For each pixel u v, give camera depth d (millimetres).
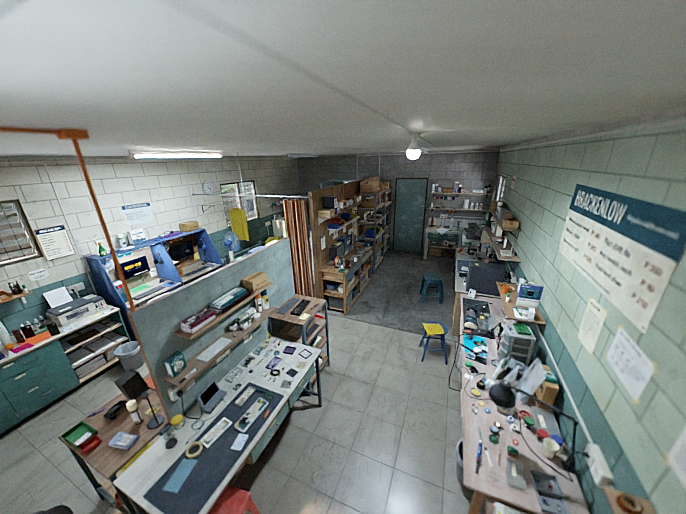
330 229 4419
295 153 5358
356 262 4590
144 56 453
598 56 511
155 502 1406
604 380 1370
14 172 2777
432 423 2572
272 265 2730
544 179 2692
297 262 4301
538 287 2377
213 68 526
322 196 4149
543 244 2507
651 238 1161
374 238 5827
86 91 634
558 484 1404
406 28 390
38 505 1988
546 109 1098
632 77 652
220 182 5356
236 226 5574
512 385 2077
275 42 422
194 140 1961
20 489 2092
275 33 392
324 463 2258
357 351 3595
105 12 318
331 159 7444
